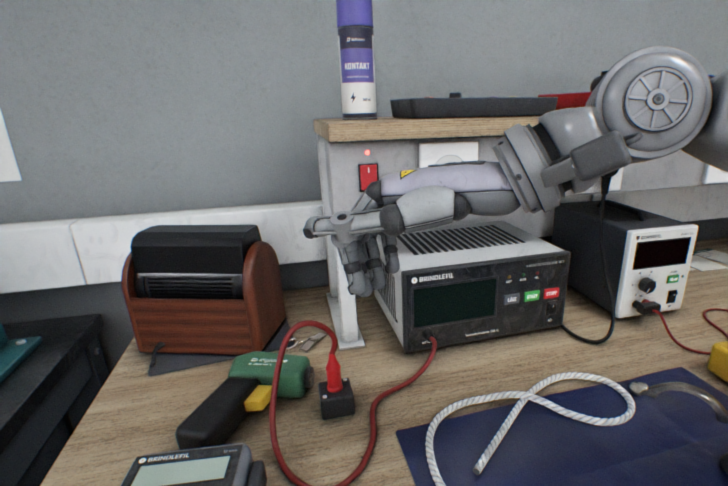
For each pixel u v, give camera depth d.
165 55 0.714
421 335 0.637
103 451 0.470
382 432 0.495
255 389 0.529
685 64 0.252
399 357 0.645
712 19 0.968
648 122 0.258
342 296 0.653
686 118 0.255
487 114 0.634
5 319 0.777
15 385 0.586
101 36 0.682
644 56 0.258
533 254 0.663
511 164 0.288
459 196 0.297
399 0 0.783
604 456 0.450
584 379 0.583
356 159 0.556
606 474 0.429
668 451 0.455
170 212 0.782
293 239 0.820
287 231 0.812
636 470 0.432
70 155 0.723
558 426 0.497
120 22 0.683
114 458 0.460
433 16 0.808
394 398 0.554
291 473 0.430
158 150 0.757
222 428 0.469
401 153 0.570
